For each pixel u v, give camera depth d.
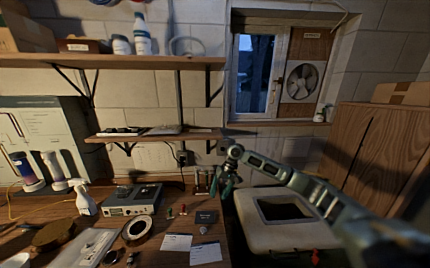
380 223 0.208
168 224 0.655
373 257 0.160
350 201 0.308
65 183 0.697
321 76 0.855
